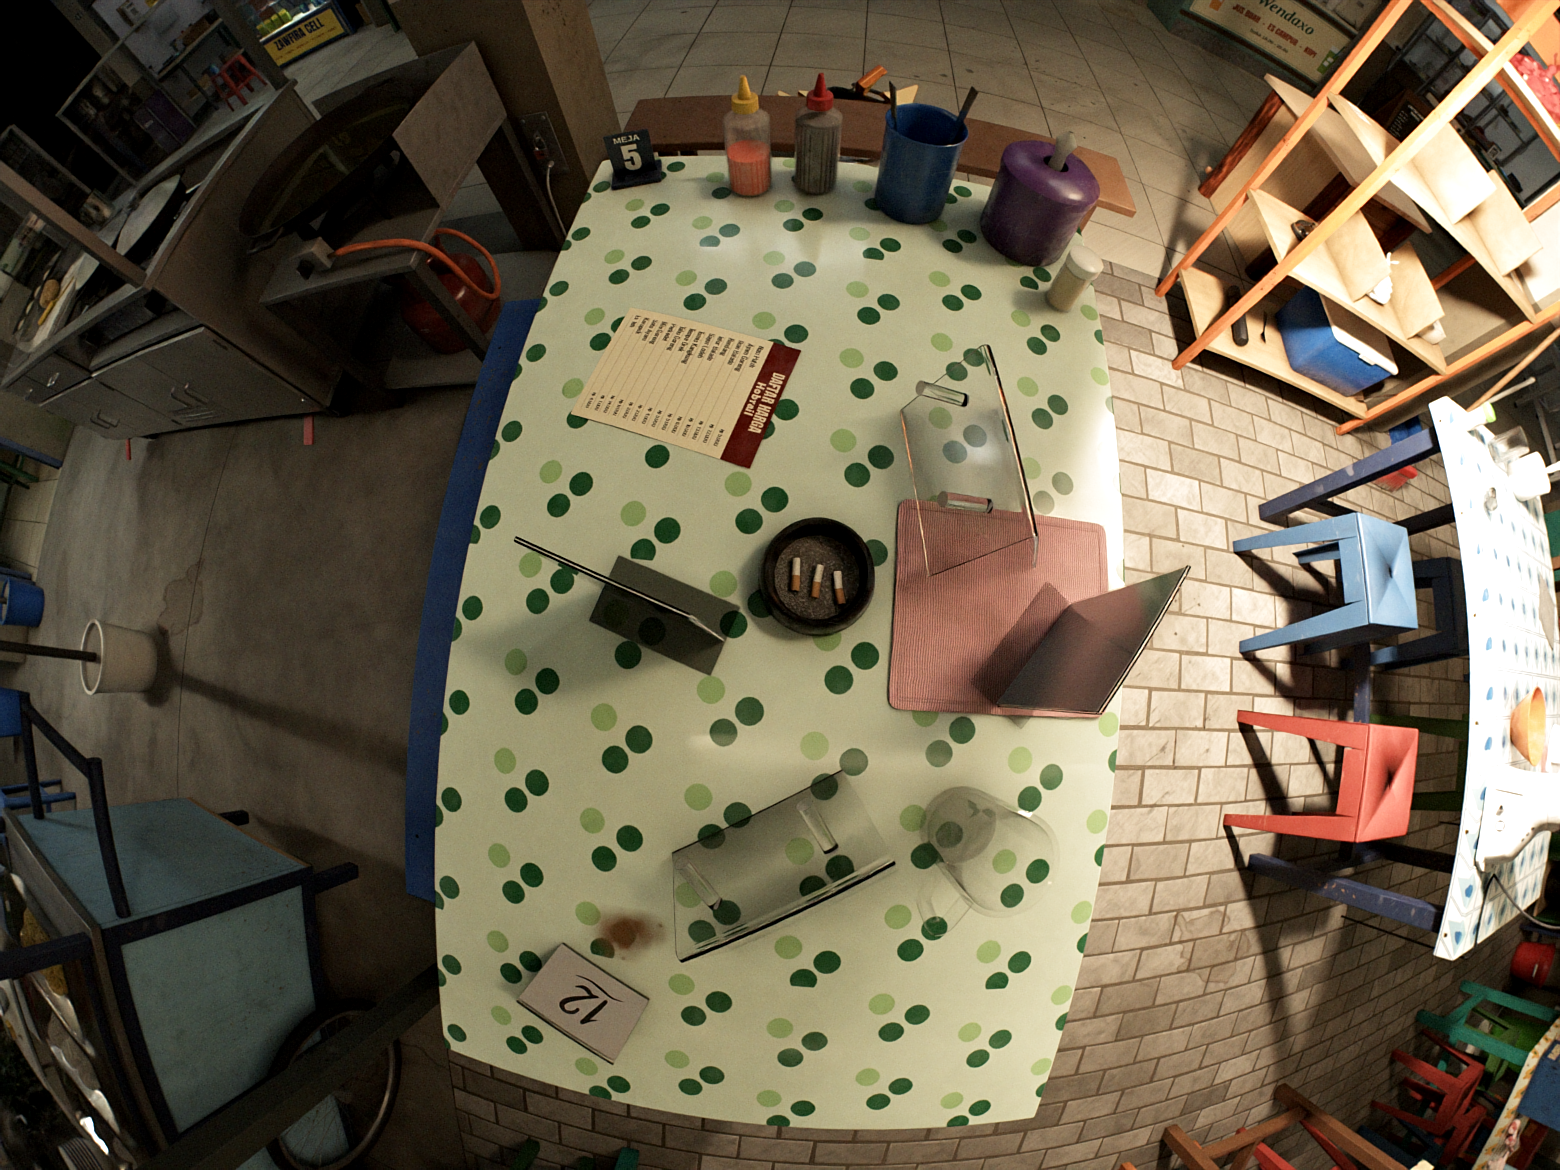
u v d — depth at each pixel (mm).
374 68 1787
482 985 437
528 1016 433
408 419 1333
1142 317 1390
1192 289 1235
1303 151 954
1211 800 1164
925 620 493
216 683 1208
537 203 1101
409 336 1264
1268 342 1214
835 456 521
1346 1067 951
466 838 463
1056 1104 1030
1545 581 506
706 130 973
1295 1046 1002
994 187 504
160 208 486
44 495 1365
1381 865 1100
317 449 1326
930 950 448
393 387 1243
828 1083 424
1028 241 523
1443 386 945
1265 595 1250
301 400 1074
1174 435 1324
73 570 1279
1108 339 1372
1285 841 1136
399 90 644
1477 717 498
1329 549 1122
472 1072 1044
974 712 480
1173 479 1301
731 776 475
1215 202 1489
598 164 1113
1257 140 1127
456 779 472
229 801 1148
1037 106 1573
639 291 554
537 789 472
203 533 1290
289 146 622
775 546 476
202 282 630
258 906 718
